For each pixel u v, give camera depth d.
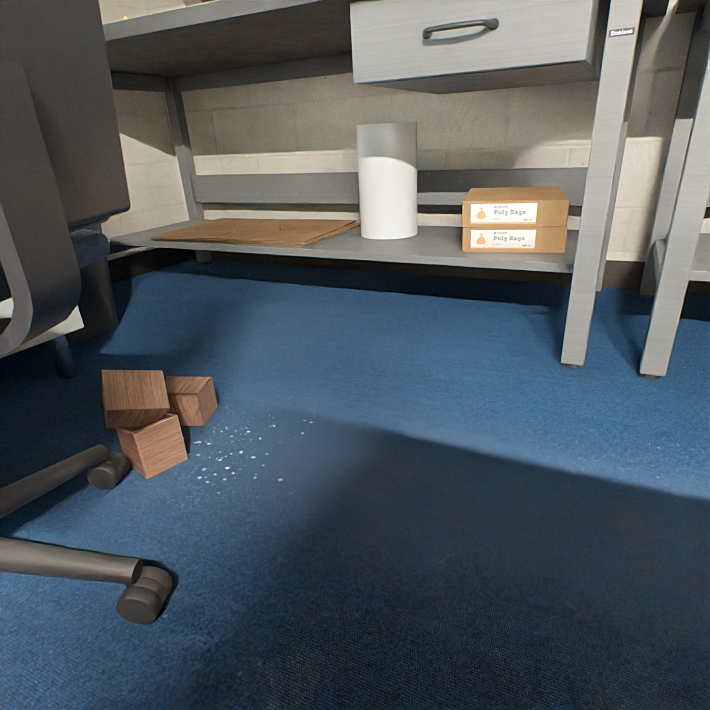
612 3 0.868
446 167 1.811
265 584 0.648
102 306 1.543
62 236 0.444
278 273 2.150
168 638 0.584
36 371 1.316
